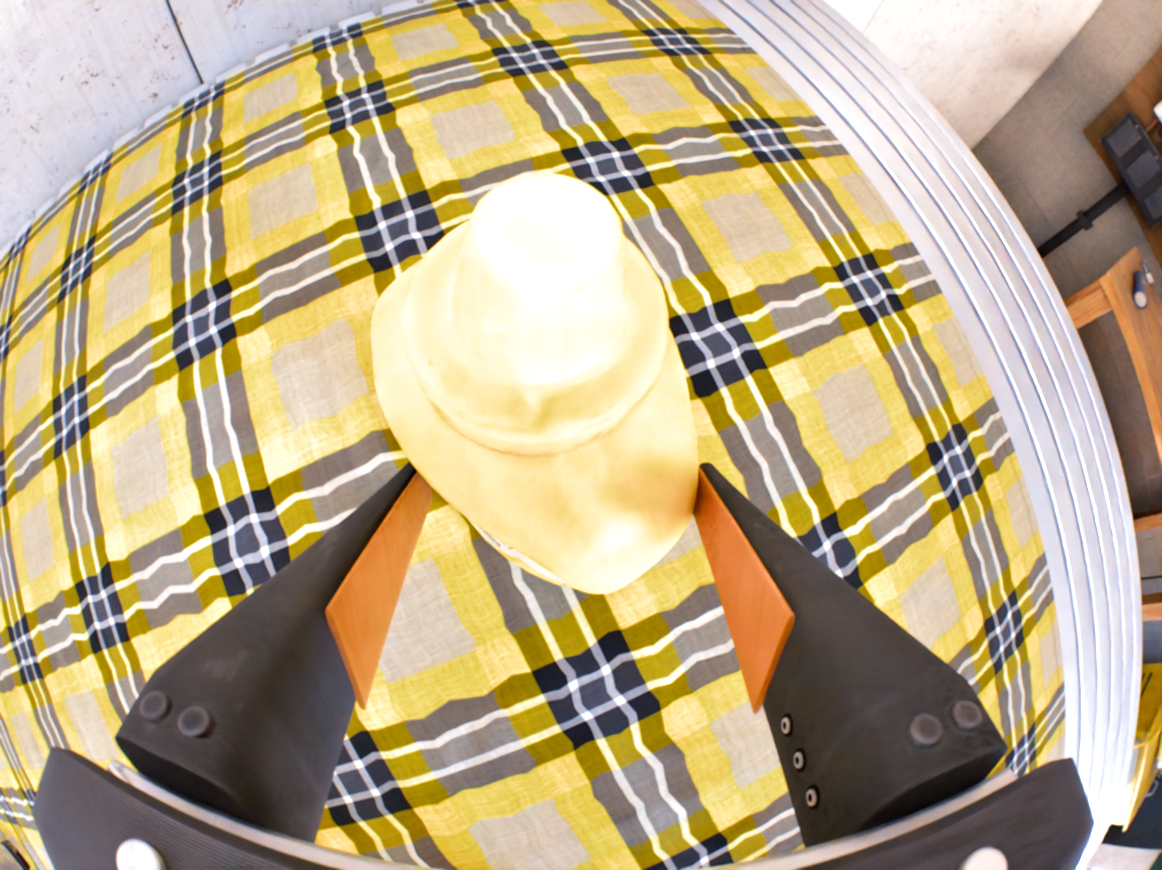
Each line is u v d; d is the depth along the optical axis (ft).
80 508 0.673
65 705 0.560
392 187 0.888
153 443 0.728
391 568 0.297
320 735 0.183
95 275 0.778
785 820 0.704
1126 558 0.945
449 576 0.750
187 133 0.887
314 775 0.169
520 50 1.023
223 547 0.711
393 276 0.846
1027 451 0.942
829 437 0.869
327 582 0.225
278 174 0.875
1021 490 0.911
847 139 1.087
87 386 0.726
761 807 0.708
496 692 0.718
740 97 1.061
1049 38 1.620
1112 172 2.051
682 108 1.021
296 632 0.189
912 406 0.910
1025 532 0.889
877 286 0.967
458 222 0.883
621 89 1.015
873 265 0.980
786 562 0.252
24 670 0.544
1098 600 0.891
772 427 0.859
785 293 0.926
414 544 0.351
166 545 0.694
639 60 1.054
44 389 0.704
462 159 0.918
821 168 1.033
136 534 0.688
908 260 1.003
